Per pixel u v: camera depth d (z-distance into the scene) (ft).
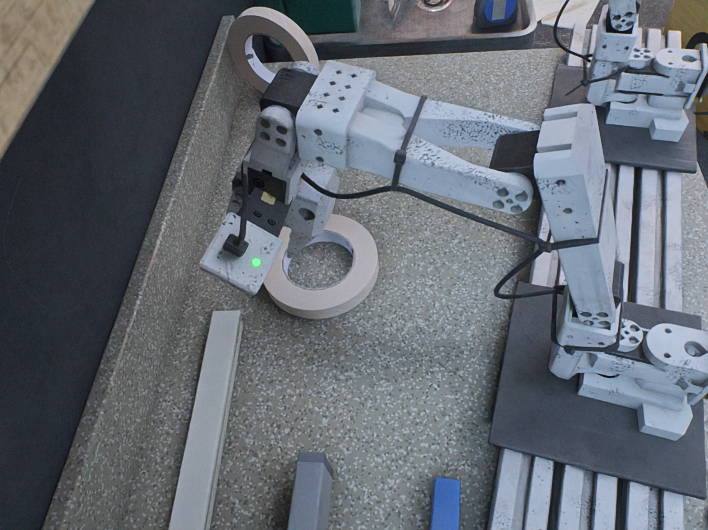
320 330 1.858
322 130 0.959
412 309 1.870
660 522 1.330
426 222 2.077
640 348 1.331
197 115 2.148
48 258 1.362
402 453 1.602
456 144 1.065
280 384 1.761
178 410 1.744
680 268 1.709
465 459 1.576
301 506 1.384
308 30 3.118
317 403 1.713
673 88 1.902
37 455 1.318
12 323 1.242
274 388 1.755
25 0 0.286
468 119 1.013
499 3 3.104
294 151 1.071
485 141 1.053
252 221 1.060
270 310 1.922
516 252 1.961
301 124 0.963
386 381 1.733
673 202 1.855
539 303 1.664
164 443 1.688
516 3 3.129
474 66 2.574
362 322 1.860
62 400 1.410
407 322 1.844
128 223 1.729
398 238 2.047
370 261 1.924
